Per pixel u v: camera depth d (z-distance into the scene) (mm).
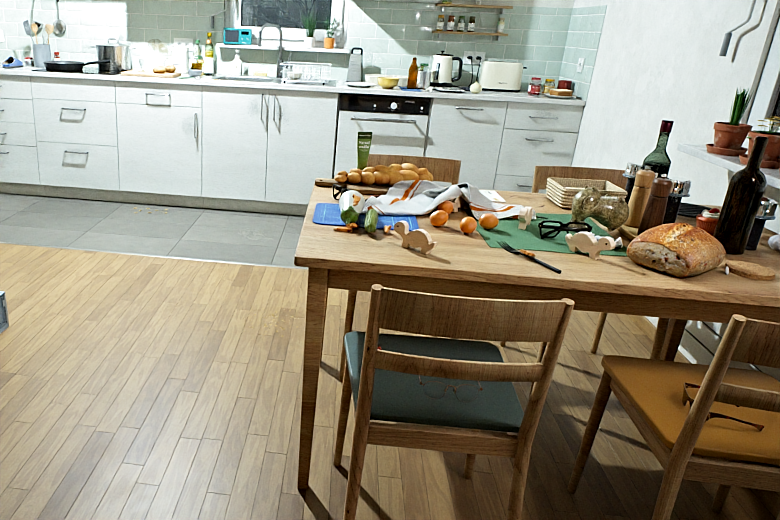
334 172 4200
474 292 1524
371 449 1984
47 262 3371
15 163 4477
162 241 3764
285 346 2597
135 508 1705
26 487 1765
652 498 1824
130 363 2420
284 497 1768
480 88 3937
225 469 1869
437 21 4332
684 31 2744
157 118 4225
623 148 3251
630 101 3216
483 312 1188
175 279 3221
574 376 2460
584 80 3867
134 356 2471
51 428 2021
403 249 1584
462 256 1552
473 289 1522
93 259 3440
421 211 1869
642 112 3074
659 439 1385
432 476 1876
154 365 2413
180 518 1678
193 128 4216
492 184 4078
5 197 4525
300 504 1744
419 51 4414
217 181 4321
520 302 1177
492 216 1752
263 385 2310
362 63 4386
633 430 2137
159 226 4034
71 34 4699
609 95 3484
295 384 2325
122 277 3218
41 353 2465
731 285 1439
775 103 2150
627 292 1426
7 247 3563
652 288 1415
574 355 2622
